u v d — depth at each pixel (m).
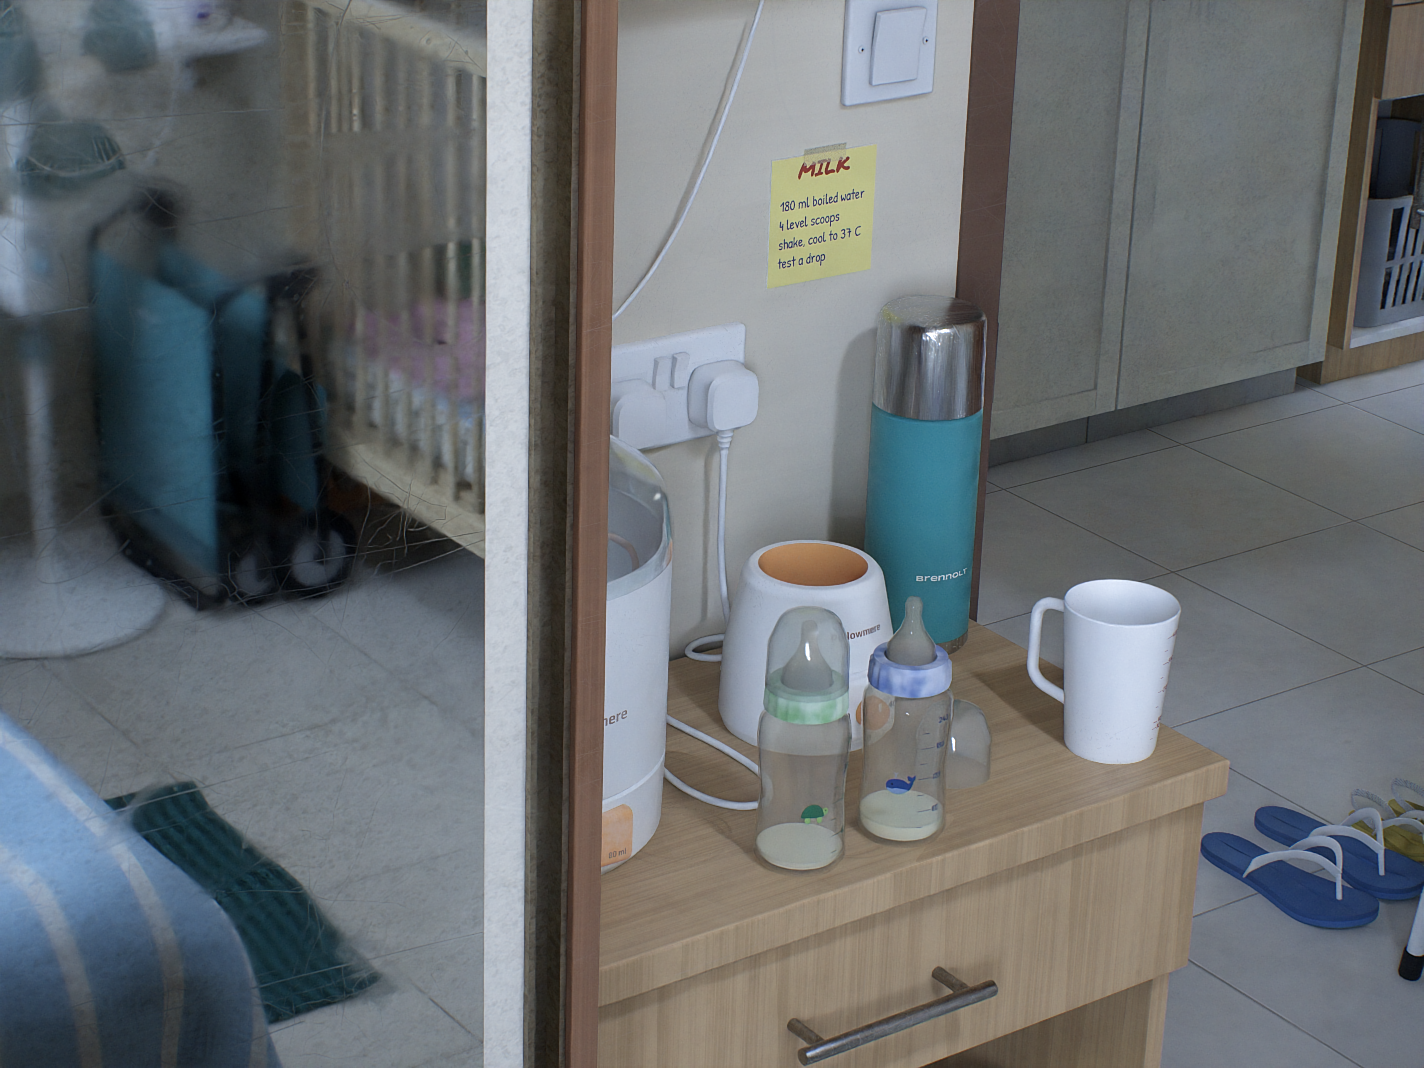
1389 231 5.473
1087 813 2.187
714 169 2.273
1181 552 4.812
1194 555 4.802
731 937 2.017
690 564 2.387
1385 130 5.954
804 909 2.049
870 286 2.401
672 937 1.997
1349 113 5.260
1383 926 3.740
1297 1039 3.494
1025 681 2.376
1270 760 4.148
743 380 2.306
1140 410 5.295
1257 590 4.683
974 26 2.373
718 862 2.092
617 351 2.266
